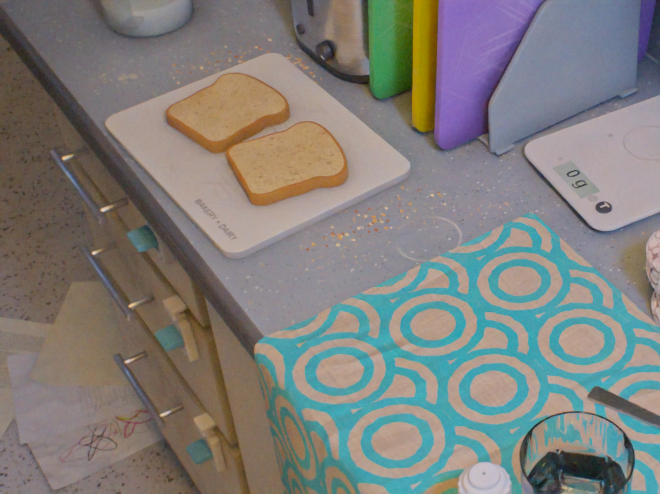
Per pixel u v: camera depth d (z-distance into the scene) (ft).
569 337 4.034
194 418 5.671
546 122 4.818
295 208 4.477
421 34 4.442
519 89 4.632
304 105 4.939
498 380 3.901
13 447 7.546
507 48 4.554
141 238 4.900
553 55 4.646
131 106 5.005
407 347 4.010
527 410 3.811
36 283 8.587
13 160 9.589
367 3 4.866
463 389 3.876
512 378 3.907
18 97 10.195
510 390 3.871
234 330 4.206
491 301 4.162
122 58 5.258
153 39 5.363
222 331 4.805
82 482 7.347
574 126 4.780
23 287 8.560
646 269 4.007
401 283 4.231
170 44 5.333
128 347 6.808
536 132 4.852
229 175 4.619
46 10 5.539
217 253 4.359
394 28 4.753
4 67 10.513
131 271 5.868
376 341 4.034
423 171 4.682
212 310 4.806
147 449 7.517
